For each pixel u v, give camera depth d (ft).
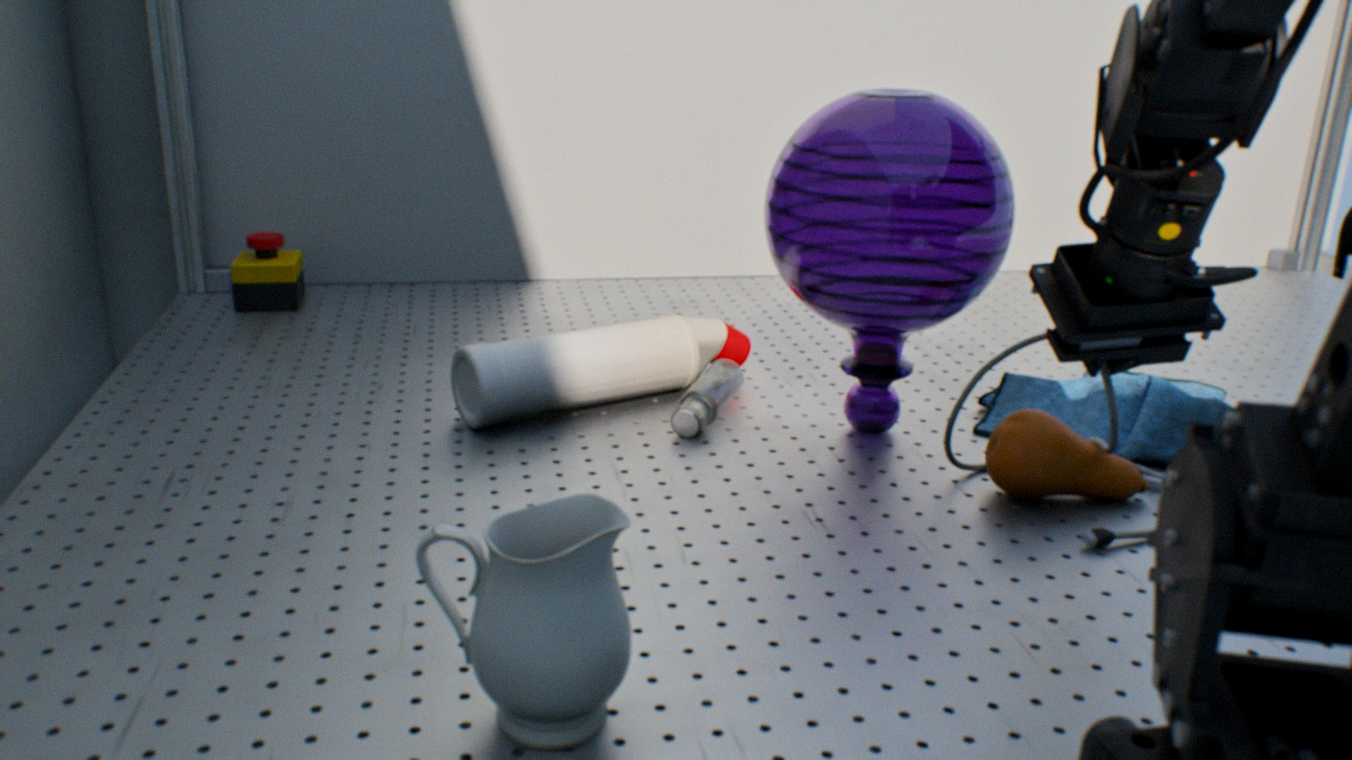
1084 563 2.490
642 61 4.440
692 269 4.763
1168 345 2.351
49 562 2.356
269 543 2.464
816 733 1.897
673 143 4.571
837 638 2.175
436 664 2.053
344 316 4.089
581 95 4.439
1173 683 1.408
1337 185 18.102
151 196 4.405
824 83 4.606
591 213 4.602
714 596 2.310
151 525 2.526
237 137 4.250
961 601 2.320
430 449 2.975
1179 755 1.470
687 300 4.430
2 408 3.468
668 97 4.506
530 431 3.113
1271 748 1.255
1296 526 1.261
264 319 4.025
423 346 3.789
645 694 1.986
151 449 2.920
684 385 3.405
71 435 2.990
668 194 4.637
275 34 4.157
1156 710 1.985
